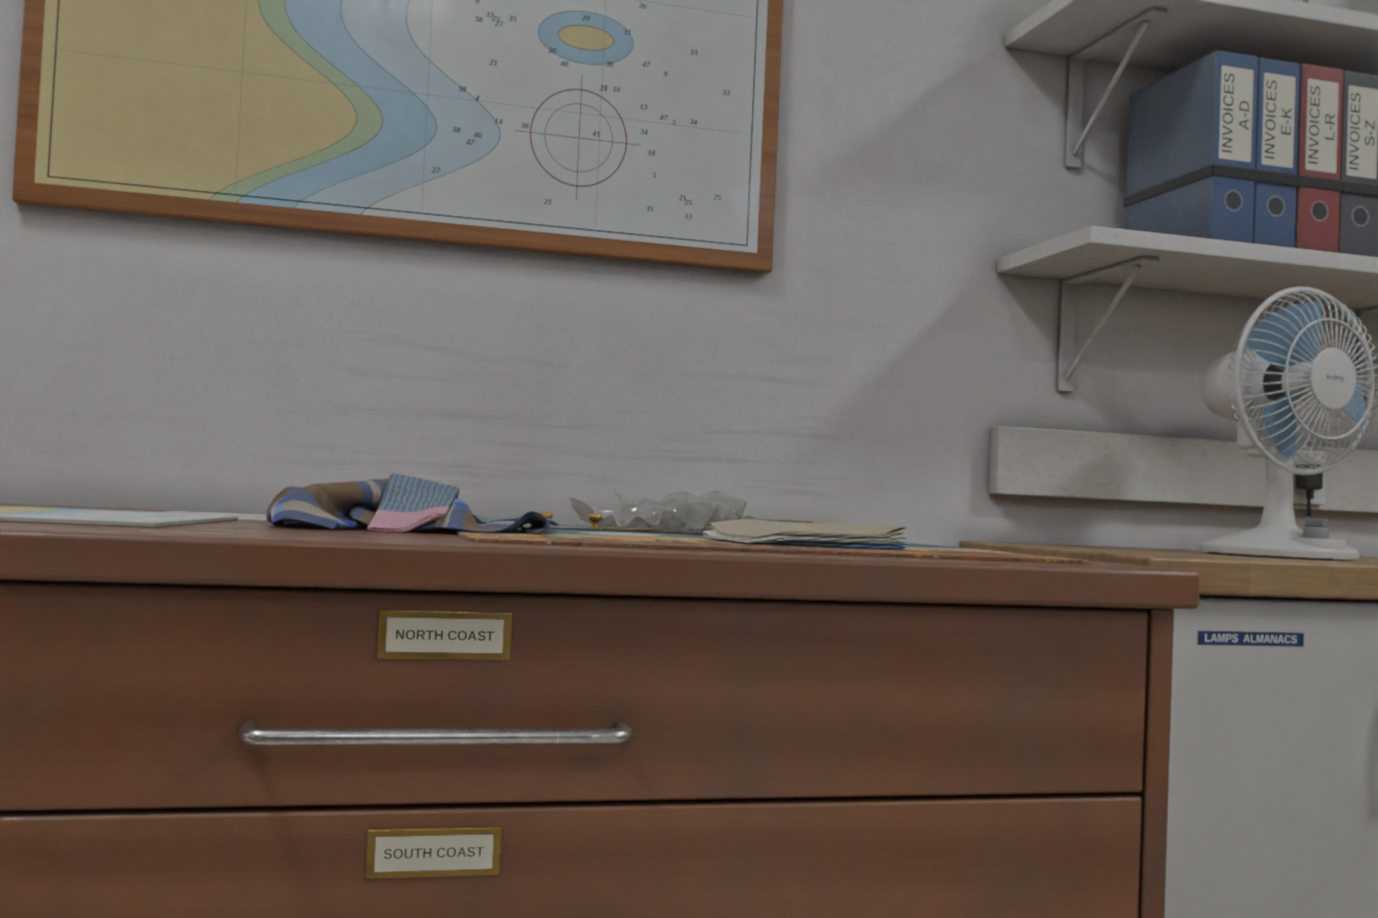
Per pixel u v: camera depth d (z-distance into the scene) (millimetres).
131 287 1585
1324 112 1761
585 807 932
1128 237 1661
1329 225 1759
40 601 841
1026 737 1022
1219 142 1717
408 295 1670
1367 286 1858
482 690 913
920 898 996
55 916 839
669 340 1759
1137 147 1884
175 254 1598
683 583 932
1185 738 1436
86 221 1573
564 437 1719
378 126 1643
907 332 1850
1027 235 1903
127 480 1579
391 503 1157
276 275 1629
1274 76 1743
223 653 869
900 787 994
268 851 874
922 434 1853
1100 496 1892
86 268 1572
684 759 950
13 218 1552
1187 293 1971
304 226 1618
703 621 956
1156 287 1940
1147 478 1913
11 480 1546
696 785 952
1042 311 1907
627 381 1743
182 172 1581
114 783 850
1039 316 1905
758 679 966
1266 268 1762
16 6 1557
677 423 1760
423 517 1102
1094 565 1062
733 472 1779
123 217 1584
